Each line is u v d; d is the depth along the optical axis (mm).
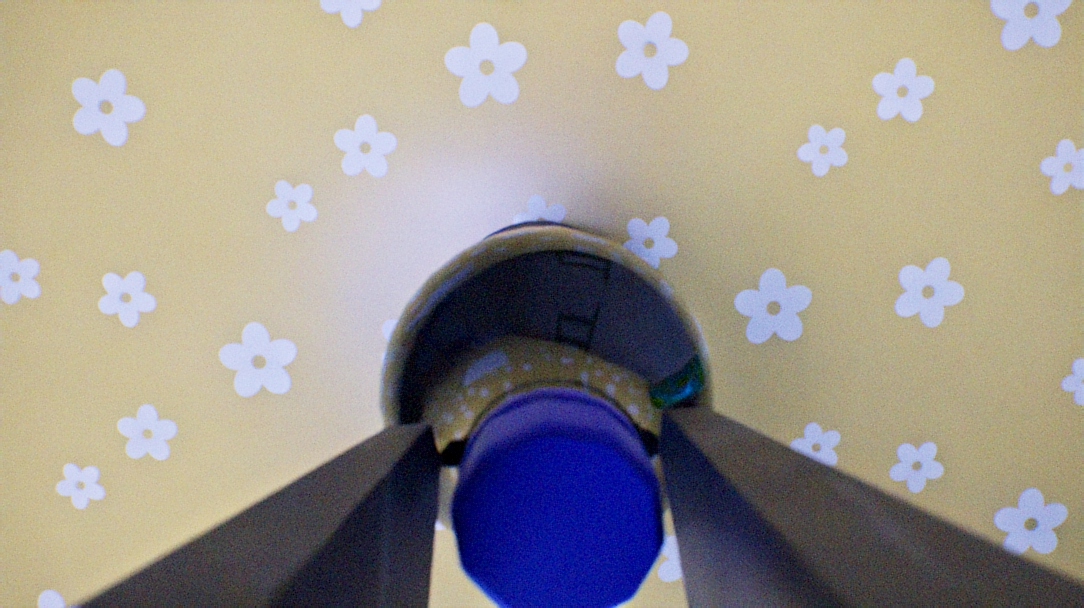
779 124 228
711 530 69
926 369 240
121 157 226
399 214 230
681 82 225
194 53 222
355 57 223
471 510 71
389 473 72
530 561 72
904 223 233
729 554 62
